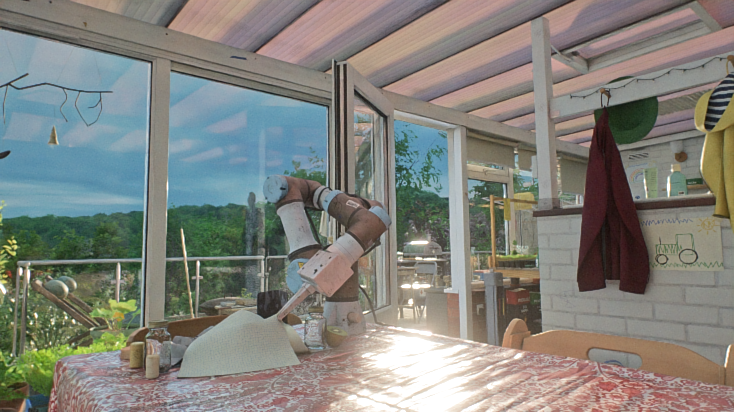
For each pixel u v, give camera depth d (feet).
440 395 2.263
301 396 2.276
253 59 8.914
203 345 2.891
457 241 12.822
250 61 8.869
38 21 6.755
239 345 2.890
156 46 7.765
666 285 6.307
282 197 3.901
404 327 18.873
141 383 2.538
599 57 10.283
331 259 3.164
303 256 3.715
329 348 3.367
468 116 13.158
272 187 3.922
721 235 5.867
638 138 7.060
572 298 7.272
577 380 2.485
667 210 6.342
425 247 22.911
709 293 5.929
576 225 7.277
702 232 6.014
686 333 6.105
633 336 6.587
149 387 2.461
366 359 3.021
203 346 2.887
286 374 2.682
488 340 12.184
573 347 3.409
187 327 3.992
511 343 3.562
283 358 2.933
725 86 5.666
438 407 2.093
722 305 5.824
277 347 2.994
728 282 5.787
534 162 7.958
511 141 15.015
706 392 2.255
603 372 2.613
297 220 3.860
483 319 12.941
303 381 2.535
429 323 15.613
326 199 3.612
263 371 2.756
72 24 6.996
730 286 5.777
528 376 2.574
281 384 2.484
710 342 5.896
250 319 3.326
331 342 3.390
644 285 6.407
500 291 12.421
